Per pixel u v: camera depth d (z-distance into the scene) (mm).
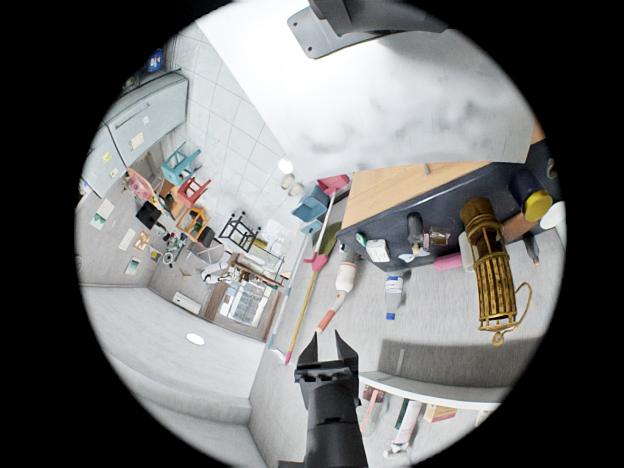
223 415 601
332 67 131
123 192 1030
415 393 219
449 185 256
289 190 1709
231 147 1346
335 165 266
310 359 167
